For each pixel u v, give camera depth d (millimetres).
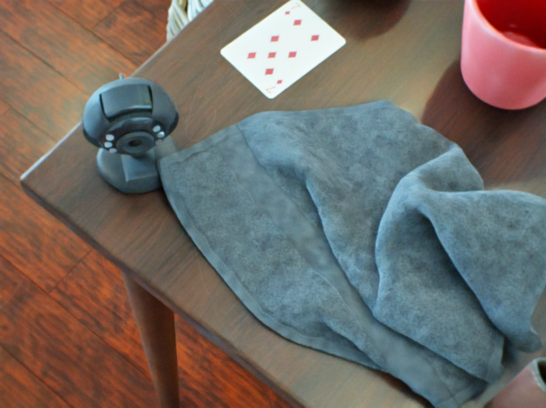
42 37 1630
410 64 718
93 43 1630
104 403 1326
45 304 1393
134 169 637
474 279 578
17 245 1436
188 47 715
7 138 1528
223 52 714
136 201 648
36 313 1385
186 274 624
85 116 590
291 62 713
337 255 622
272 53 716
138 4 1678
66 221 645
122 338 1374
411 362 582
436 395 575
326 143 674
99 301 1400
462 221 574
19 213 1463
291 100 696
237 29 726
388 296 589
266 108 692
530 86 658
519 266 575
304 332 604
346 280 622
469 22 642
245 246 629
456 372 582
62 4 1668
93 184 653
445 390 576
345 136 679
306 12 737
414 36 732
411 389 594
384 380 596
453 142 671
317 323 605
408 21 739
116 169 645
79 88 1583
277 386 593
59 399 1325
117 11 1667
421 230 603
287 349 602
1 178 1491
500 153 684
